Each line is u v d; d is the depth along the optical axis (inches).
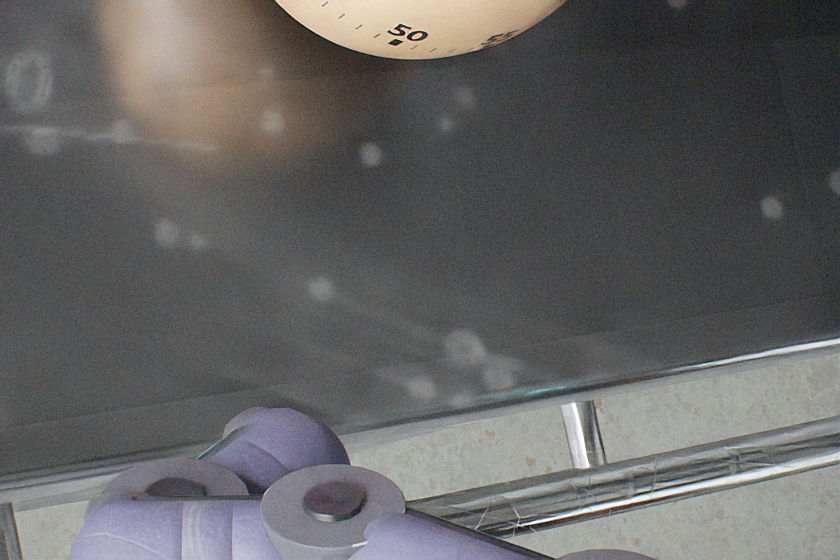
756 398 56.65
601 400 54.37
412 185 13.50
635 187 14.28
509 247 13.74
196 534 5.74
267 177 13.05
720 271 14.47
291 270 13.00
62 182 12.43
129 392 12.38
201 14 13.05
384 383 13.15
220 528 5.76
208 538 5.74
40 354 12.17
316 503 5.80
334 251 13.16
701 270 14.40
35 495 12.98
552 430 53.57
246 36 13.16
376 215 13.34
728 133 14.73
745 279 14.56
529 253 13.80
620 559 5.57
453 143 13.70
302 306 12.99
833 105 15.22
